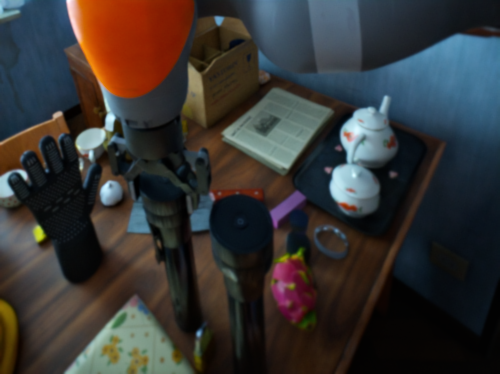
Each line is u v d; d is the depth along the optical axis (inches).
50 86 88.78
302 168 34.74
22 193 23.60
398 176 32.77
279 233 29.34
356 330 22.94
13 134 84.60
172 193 18.52
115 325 24.67
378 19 9.46
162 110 14.89
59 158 25.19
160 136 15.97
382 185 32.12
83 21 13.01
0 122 81.85
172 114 15.38
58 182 25.30
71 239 26.42
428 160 34.12
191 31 14.57
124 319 24.93
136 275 27.68
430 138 36.58
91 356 23.29
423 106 37.66
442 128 36.94
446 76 35.00
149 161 17.89
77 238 26.60
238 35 47.71
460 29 11.01
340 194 29.30
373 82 41.09
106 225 32.04
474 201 37.04
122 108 14.84
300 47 10.57
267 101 44.41
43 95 87.95
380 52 10.00
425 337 44.30
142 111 14.66
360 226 28.91
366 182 28.86
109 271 28.22
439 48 34.64
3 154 39.20
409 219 29.08
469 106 34.37
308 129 38.96
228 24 49.40
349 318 23.54
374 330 45.39
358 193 28.30
